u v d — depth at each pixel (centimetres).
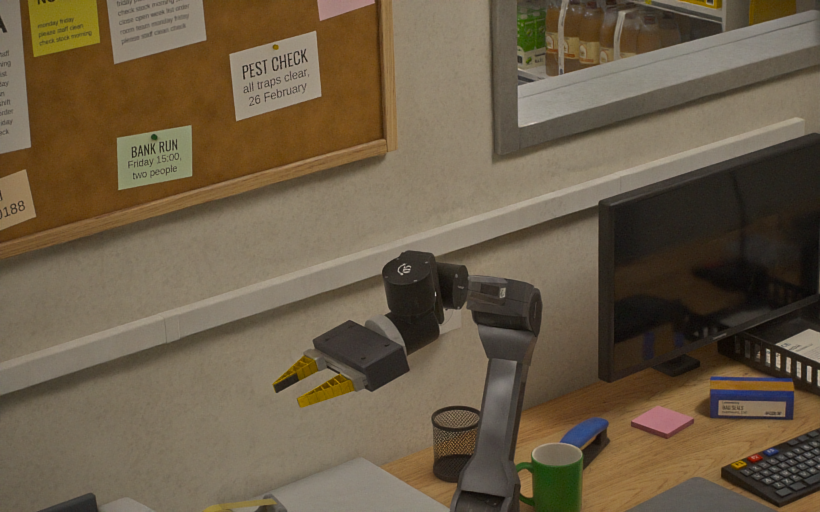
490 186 306.7
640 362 315.9
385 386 304.8
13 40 245.1
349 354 220.0
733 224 320.8
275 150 276.3
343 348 221.7
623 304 309.3
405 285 219.4
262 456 293.0
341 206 288.8
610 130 320.0
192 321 274.9
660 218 309.0
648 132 325.9
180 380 279.3
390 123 287.1
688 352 343.7
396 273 221.2
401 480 302.5
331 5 275.0
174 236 271.5
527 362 259.8
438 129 296.5
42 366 261.2
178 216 270.9
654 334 316.1
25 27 245.7
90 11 250.9
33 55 247.6
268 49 270.3
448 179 300.7
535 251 317.1
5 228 252.2
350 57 279.9
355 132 284.4
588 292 327.8
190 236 273.2
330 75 278.6
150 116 261.4
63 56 250.4
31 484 268.1
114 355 268.1
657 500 292.3
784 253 331.5
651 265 310.9
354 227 291.6
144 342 270.7
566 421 319.7
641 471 302.2
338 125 282.1
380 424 306.4
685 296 318.3
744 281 326.8
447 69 294.2
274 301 283.2
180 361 278.3
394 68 284.6
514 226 309.4
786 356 328.2
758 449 307.5
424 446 313.9
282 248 284.1
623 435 314.1
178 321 273.4
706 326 323.9
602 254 305.5
